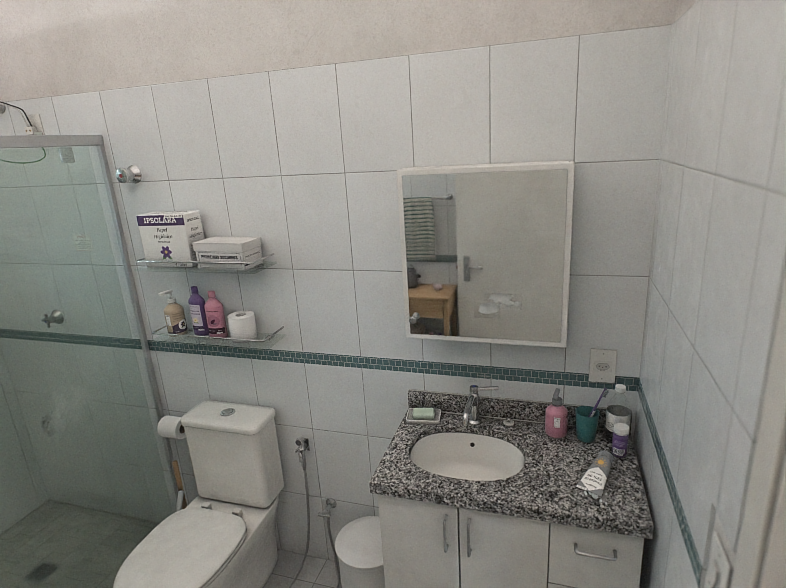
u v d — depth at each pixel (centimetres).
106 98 191.9
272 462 209.1
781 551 66.0
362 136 166.4
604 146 145.7
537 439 166.2
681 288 113.5
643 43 135.4
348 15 157.0
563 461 154.4
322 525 225.1
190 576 171.3
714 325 89.8
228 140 181.7
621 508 133.9
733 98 84.0
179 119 185.1
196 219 189.8
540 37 143.0
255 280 196.4
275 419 214.7
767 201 69.2
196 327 201.7
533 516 136.8
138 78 186.1
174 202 196.9
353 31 158.0
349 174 171.7
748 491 71.4
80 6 184.4
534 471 150.6
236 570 188.9
